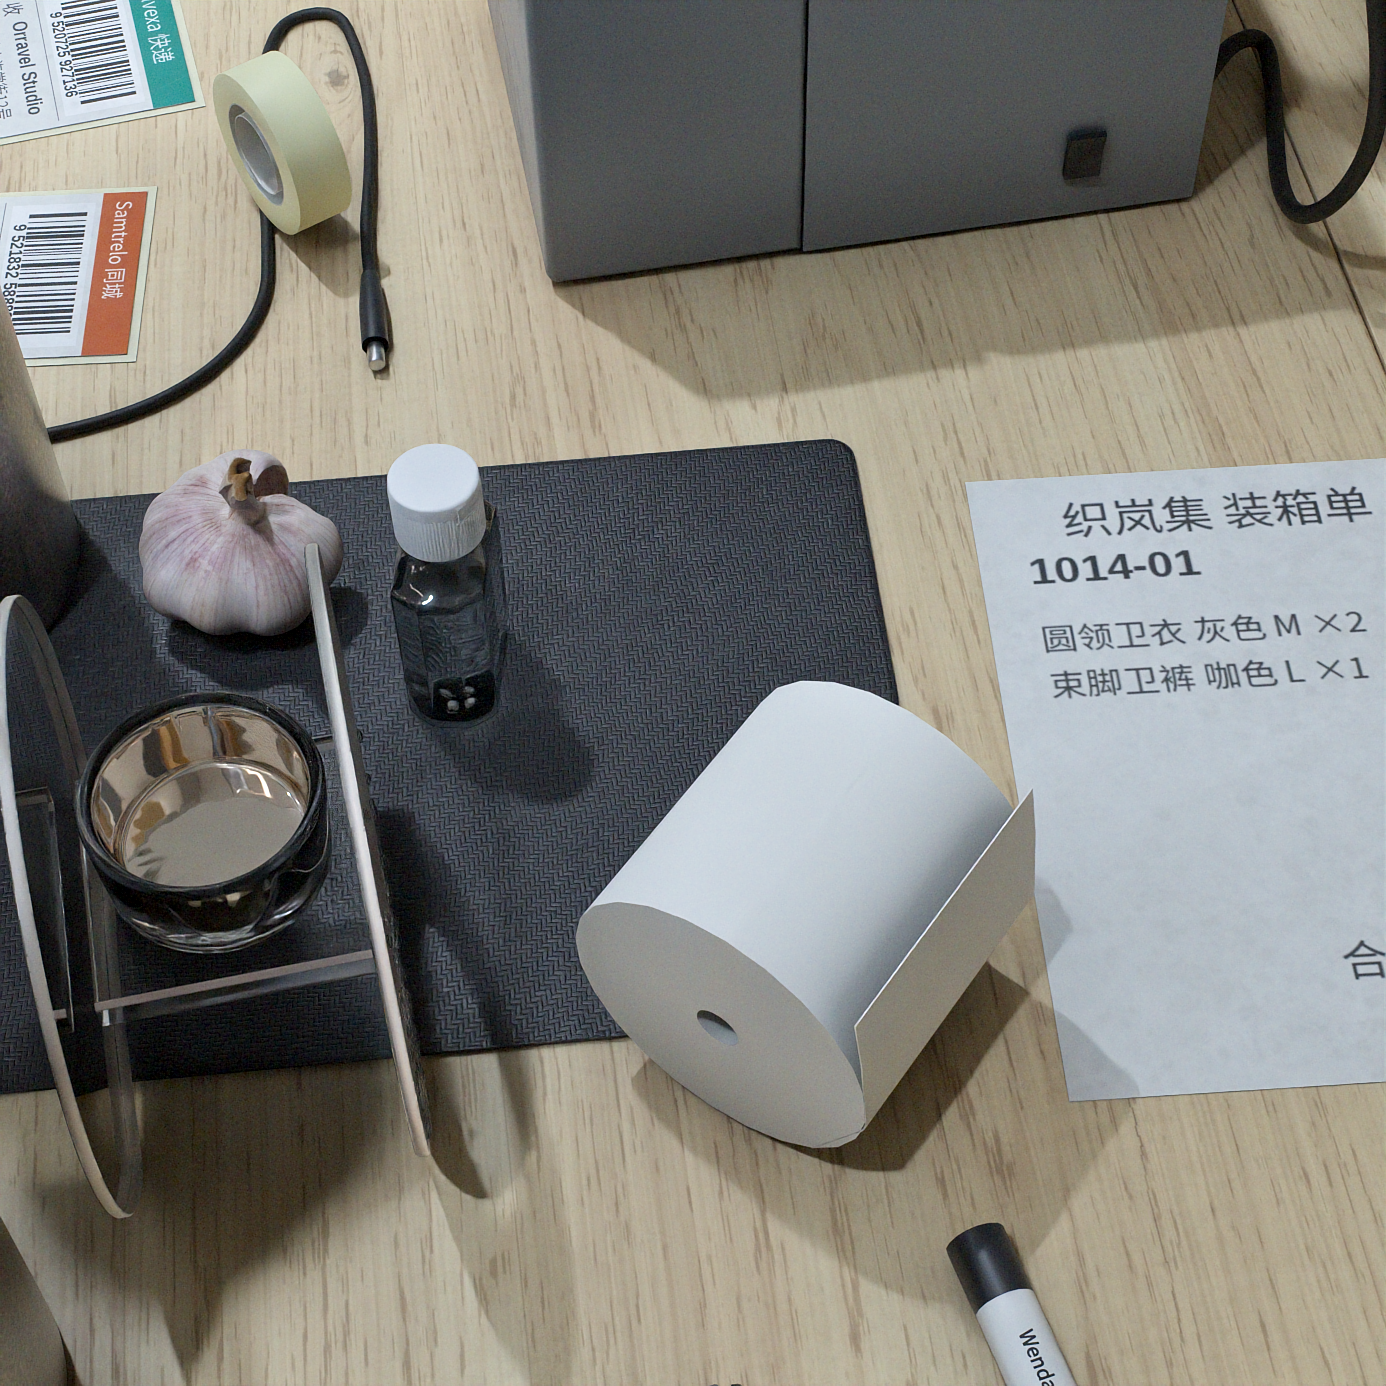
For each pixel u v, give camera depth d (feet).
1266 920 2.215
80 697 2.377
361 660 2.398
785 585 2.445
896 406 2.593
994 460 2.546
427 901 2.235
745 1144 2.095
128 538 2.494
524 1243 2.045
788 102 2.552
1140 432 2.566
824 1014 1.887
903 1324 1.999
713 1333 1.997
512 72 2.716
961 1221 2.051
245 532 2.339
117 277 2.719
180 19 2.982
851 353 2.639
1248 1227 2.043
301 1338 2.000
